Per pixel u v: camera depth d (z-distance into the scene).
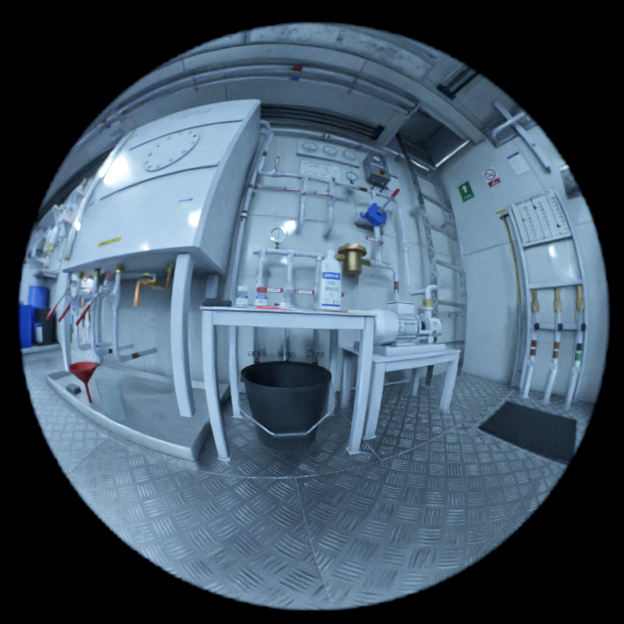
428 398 0.820
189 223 0.447
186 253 0.476
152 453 0.274
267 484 0.312
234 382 0.648
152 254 0.432
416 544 0.091
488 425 0.401
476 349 1.054
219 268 0.730
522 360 0.611
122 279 0.682
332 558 0.100
